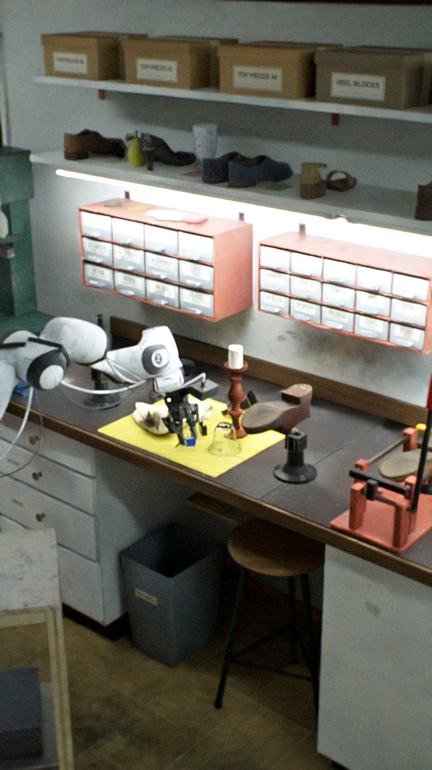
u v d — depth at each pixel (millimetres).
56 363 2516
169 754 3043
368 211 2656
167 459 2918
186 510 3663
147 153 3142
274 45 2848
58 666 2668
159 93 3054
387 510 2615
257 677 3366
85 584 3433
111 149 3465
